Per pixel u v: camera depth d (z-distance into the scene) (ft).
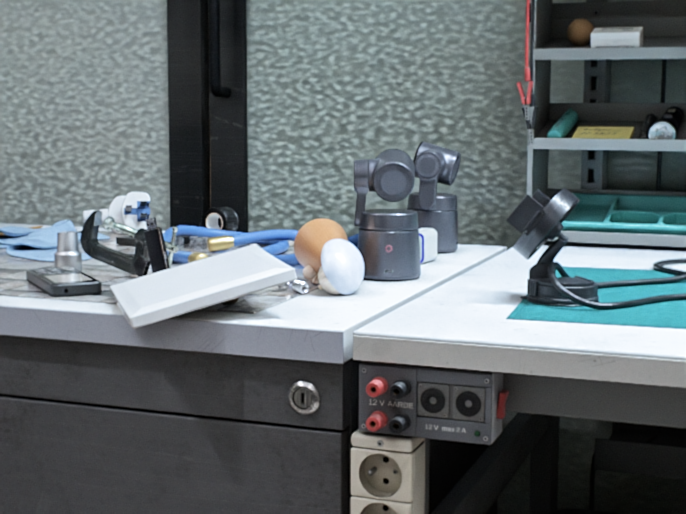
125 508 3.568
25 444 3.669
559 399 3.191
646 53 4.893
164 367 3.460
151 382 3.482
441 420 3.150
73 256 4.226
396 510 3.231
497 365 3.066
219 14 6.173
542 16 5.252
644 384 3.106
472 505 4.083
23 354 3.630
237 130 6.361
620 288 3.943
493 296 3.788
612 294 3.818
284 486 3.369
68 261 4.220
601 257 4.765
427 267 4.455
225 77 6.348
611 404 3.143
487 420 3.105
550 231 3.642
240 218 6.419
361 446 3.247
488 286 3.995
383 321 3.345
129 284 3.621
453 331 3.202
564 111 5.484
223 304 3.570
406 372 3.168
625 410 3.132
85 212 5.484
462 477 4.207
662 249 5.036
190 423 3.452
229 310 3.484
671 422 3.093
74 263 4.231
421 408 3.168
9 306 3.585
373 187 4.102
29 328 3.567
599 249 5.028
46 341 3.595
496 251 4.949
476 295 3.806
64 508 3.647
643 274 4.271
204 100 6.445
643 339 3.103
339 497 3.312
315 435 3.315
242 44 6.290
